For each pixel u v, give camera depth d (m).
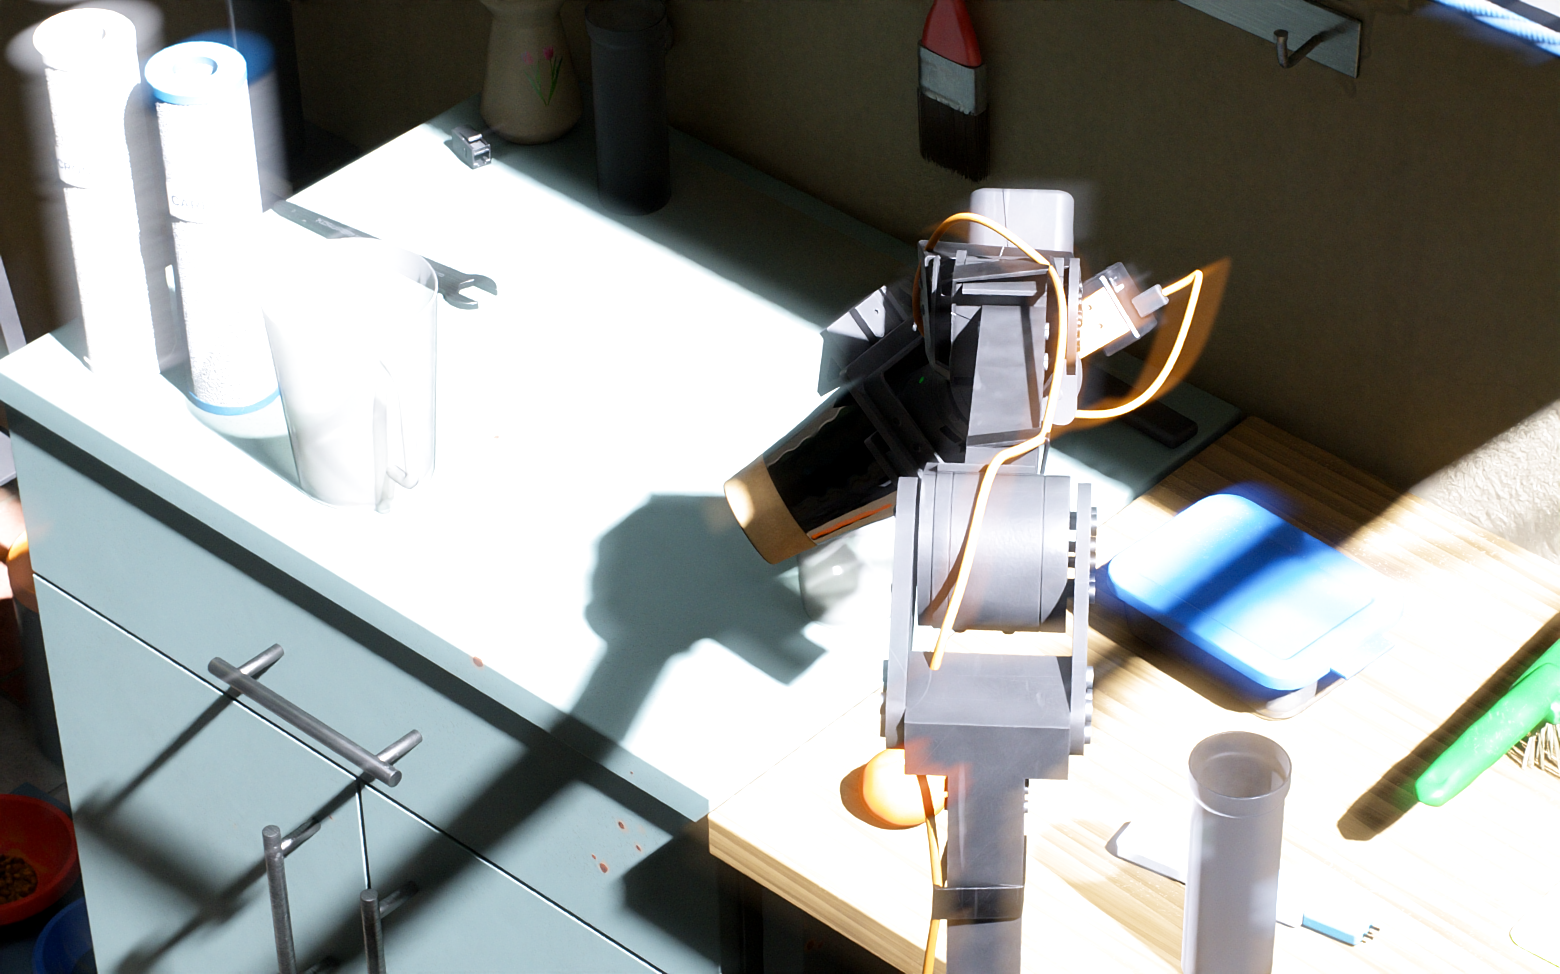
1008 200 2.261
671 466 2.730
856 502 2.379
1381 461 2.728
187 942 3.048
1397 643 2.587
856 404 2.372
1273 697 2.549
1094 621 2.605
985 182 2.860
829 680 2.563
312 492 2.710
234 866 2.942
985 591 1.787
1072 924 2.396
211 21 3.406
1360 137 2.602
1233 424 2.773
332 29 3.297
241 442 2.752
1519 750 2.510
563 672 2.570
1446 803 2.474
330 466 2.731
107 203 2.717
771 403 2.782
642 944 2.621
